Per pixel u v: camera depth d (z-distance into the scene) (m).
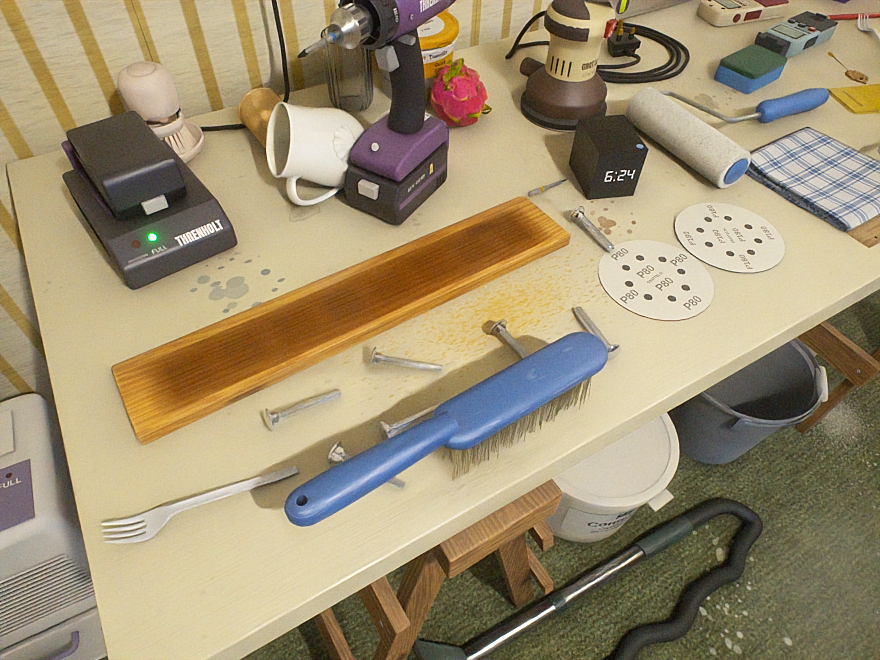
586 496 1.061
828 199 0.727
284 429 0.514
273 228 0.684
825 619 1.175
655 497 1.076
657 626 1.134
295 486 0.480
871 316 1.707
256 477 0.477
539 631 1.149
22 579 0.788
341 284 0.607
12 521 0.728
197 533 0.454
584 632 1.150
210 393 0.518
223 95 0.871
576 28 0.739
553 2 0.759
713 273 0.652
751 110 0.879
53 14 0.704
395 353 0.570
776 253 0.672
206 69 0.835
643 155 0.692
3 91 0.730
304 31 0.869
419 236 0.680
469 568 1.223
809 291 0.638
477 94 0.763
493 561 1.233
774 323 0.607
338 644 0.893
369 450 0.419
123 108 0.813
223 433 0.510
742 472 1.378
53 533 0.755
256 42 0.845
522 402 0.458
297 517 0.389
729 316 0.611
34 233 0.669
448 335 0.586
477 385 0.469
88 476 0.482
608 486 1.078
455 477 0.488
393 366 0.560
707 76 0.944
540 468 0.496
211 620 0.414
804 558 1.252
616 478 1.088
